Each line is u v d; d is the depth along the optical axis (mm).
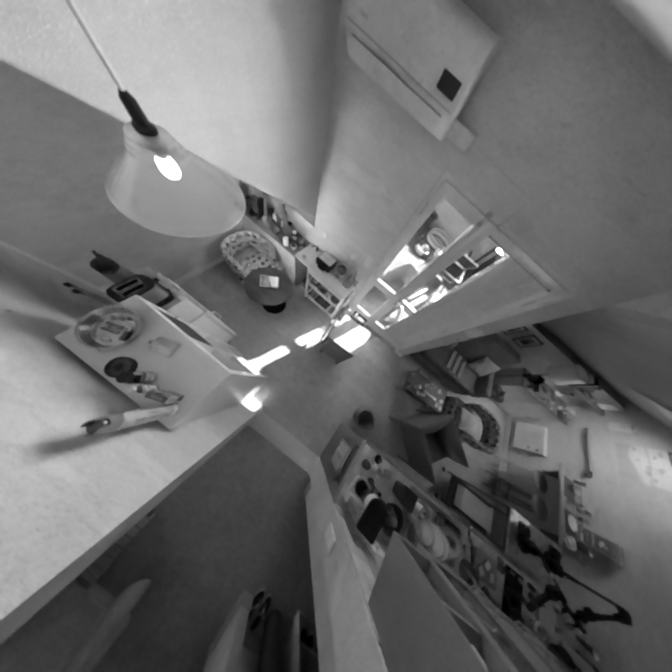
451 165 997
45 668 990
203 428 972
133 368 771
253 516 1803
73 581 1271
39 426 466
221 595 1568
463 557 1504
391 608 662
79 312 1078
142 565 1485
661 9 402
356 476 1427
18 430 430
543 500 2267
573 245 937
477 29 617
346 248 1971
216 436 995
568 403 2804
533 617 1474
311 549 1300
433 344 2272
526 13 615
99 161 1195
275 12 686
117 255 1608
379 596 717
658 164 663
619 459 2115
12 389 494
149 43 530
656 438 2017
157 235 1746
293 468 2045
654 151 651
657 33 481
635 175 704
